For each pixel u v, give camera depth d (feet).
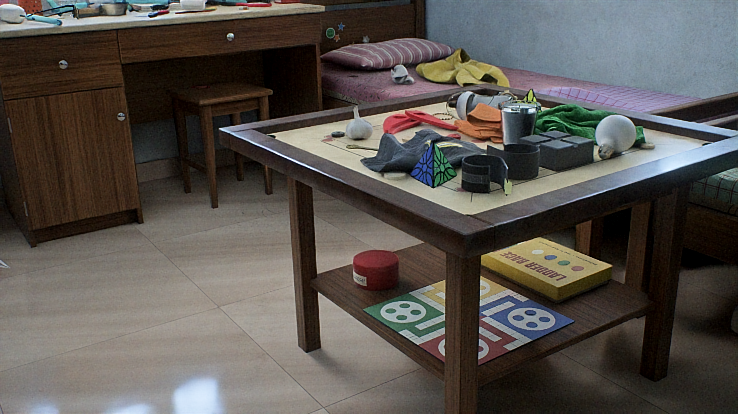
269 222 9.067
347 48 11.122
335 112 6.098
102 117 8.472
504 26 11.099
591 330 5.091
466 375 4.365
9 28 7.801
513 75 10.223
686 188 5.153
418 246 6.560
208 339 6.401
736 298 6.876
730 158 4.739
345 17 11.744
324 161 4.732
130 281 7.557
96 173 8.601
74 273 7.778
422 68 9.969
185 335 6.477
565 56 10.232
